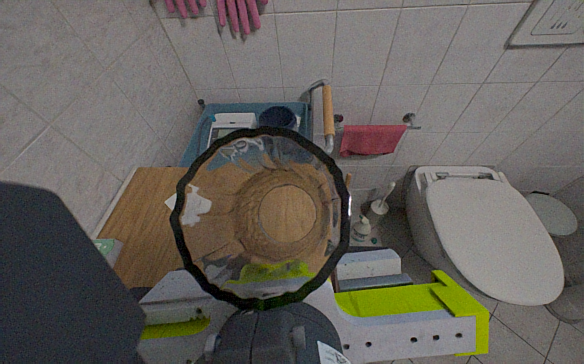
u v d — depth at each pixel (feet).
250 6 1.676
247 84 2.292
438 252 2.527
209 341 0.201
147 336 0.337
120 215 1.350
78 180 1.214
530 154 2.959
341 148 2.677
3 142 0.919
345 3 1.694
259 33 1.892
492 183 2.828
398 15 1.745
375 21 1.783
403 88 2.253
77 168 1.209
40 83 1.043
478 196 2.721
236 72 2.190
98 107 1.325
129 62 1.547
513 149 2.896
